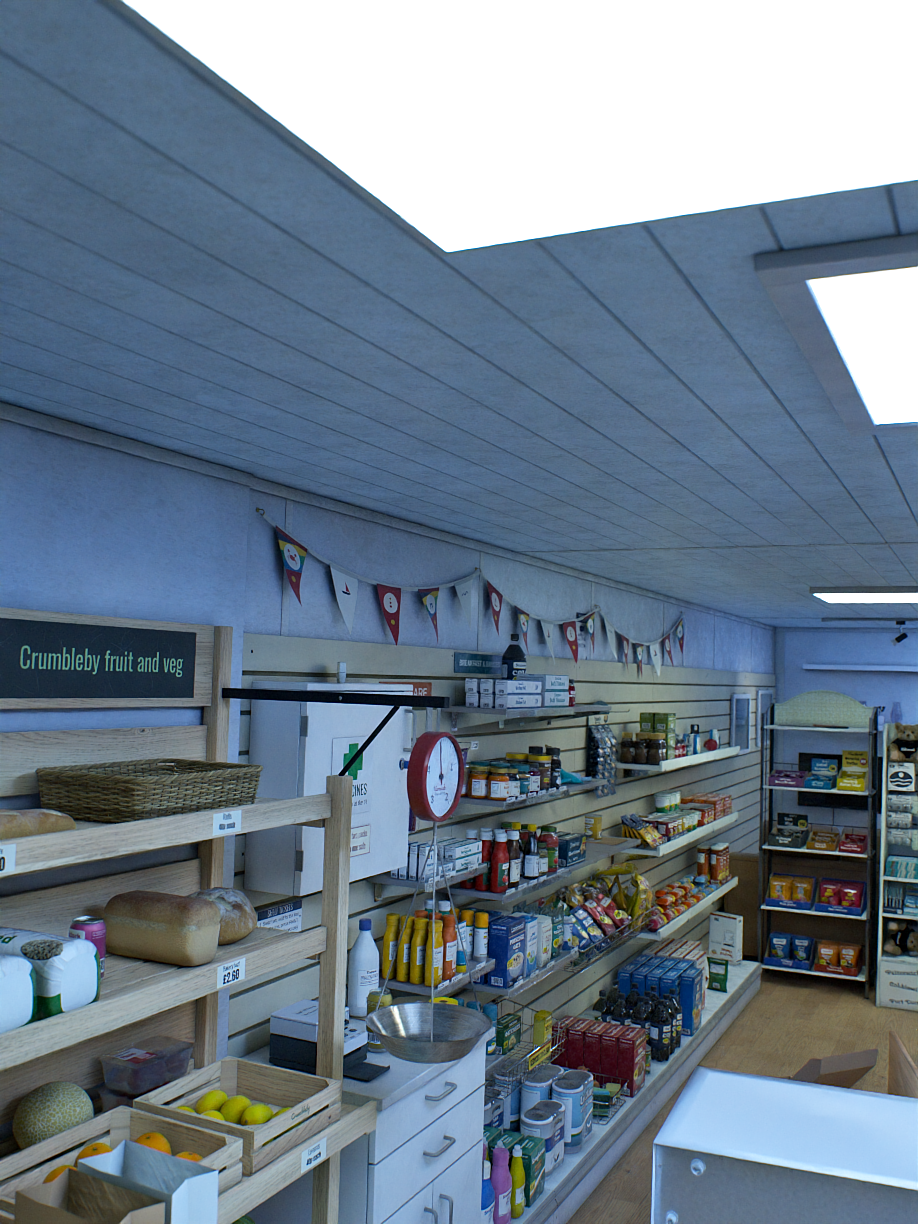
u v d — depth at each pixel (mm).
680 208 1056
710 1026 5488
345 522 3211
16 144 1035
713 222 1170
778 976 6954
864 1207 2282
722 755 6329
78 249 1298
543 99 864
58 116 980
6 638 2048
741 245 1229
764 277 1264
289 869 2687
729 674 7621
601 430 2169
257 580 2832
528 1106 3948
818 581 5122
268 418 2151
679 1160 2433
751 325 1503
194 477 2581
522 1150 3507
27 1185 1873
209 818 2046
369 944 3100
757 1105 2668
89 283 1414
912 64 794
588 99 861
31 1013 1692
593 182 1007
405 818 3141
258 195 1137
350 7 749
